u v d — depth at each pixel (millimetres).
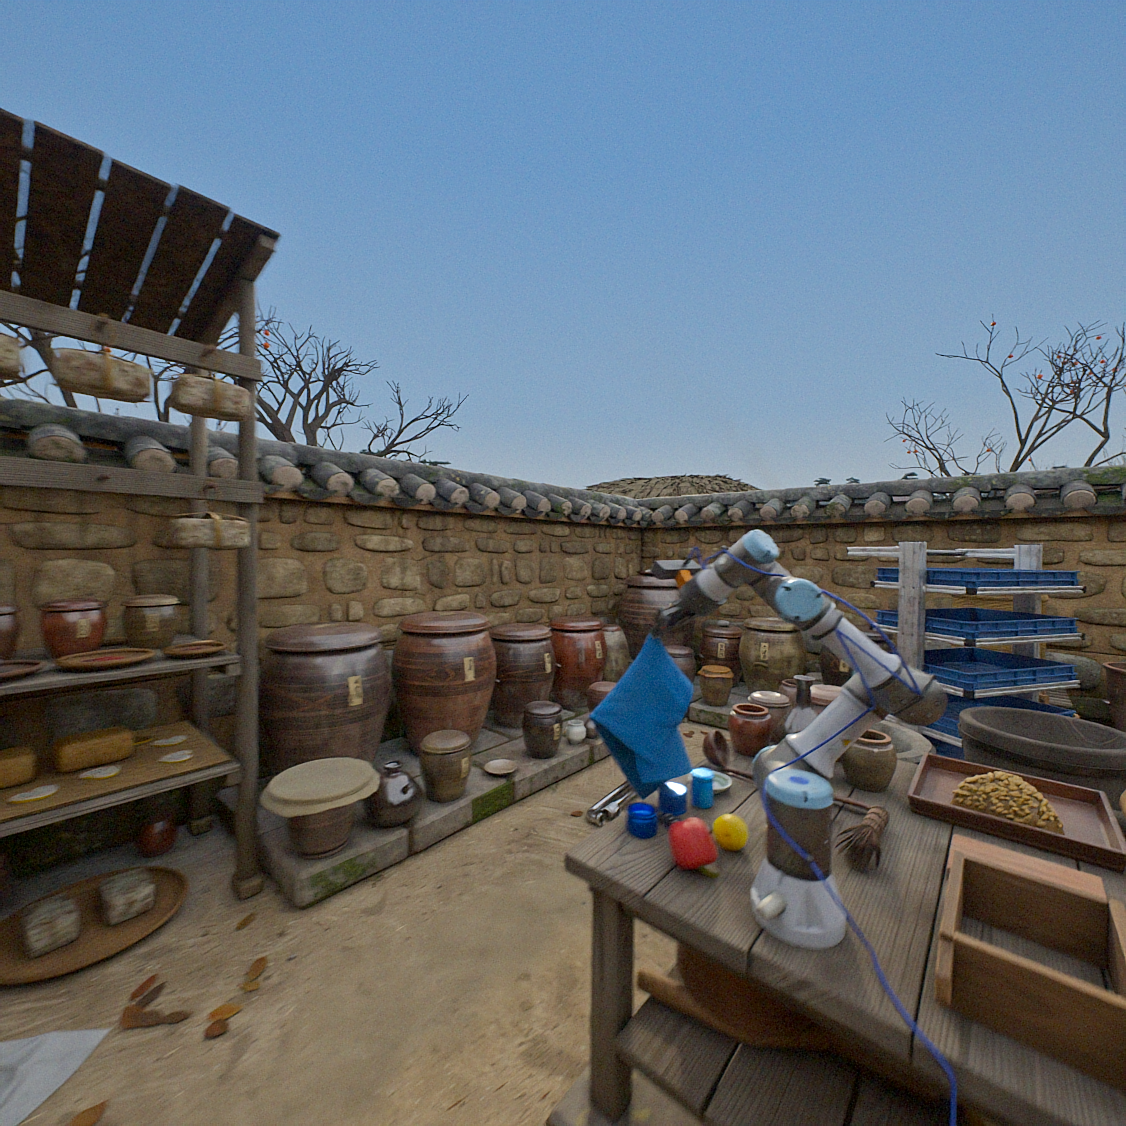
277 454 2404
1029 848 957
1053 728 1501
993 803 1019
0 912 1595
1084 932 690
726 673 3387
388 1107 1048
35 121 1168
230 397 1497
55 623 1536
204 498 1501
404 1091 1079
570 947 1474
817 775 833
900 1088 799
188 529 1429
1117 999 529
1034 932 723
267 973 1374
